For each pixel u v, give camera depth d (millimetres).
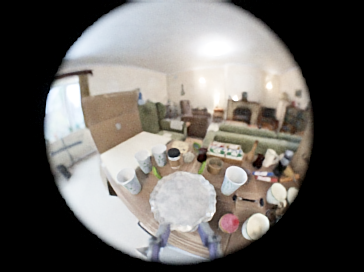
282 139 362
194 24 712
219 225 121
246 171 290
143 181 315
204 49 1551
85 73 916
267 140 416
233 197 201
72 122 1029
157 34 941
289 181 127
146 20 539
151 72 3062
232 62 2034
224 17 429
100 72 1364
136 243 234
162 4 294
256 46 801
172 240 102
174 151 371
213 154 432
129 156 451
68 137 886
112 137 586
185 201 221
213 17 489
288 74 868
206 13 437
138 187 255
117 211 504
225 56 1740
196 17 547
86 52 578
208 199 217
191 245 84
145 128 1392
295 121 917
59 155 586
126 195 235
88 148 1384
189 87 3668
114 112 571
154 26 712
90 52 655
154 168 330
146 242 270
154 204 206
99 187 720
